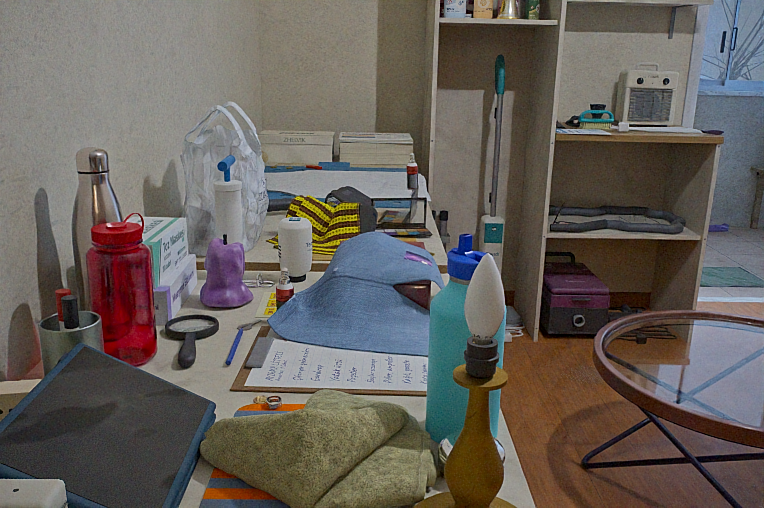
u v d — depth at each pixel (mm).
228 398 963
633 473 2151
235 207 1406
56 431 721
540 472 2146
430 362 854
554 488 2069
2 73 971
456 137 3297
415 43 3194
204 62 2138
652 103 3124
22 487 545
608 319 3307
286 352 1100
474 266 806
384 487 736
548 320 3106
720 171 5147
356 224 1657
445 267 1580
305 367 1050
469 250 833
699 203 3026
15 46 1005
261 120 3263
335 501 720
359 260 1252
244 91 2817
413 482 744
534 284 3101
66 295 956
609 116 3045
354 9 3149
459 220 3407
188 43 1949
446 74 3218
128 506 678
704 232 2984
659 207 3407
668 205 3340
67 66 1178
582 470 2161
